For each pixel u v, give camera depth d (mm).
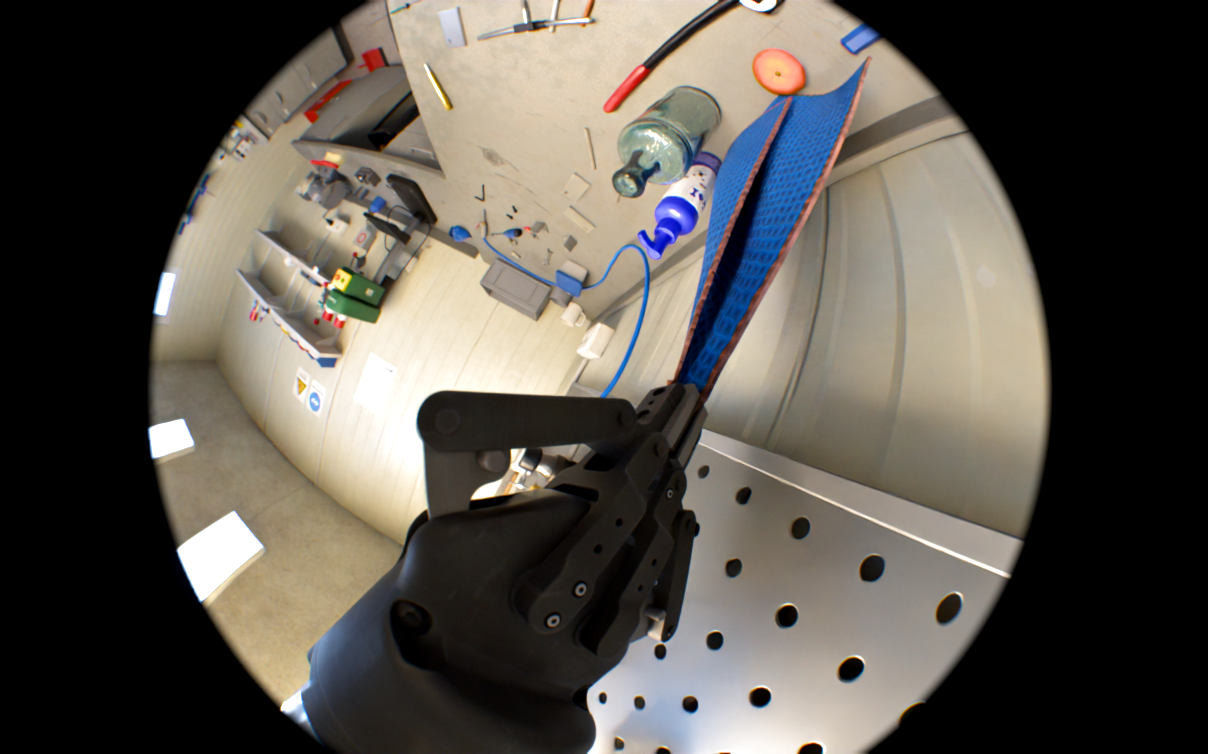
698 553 118
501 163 412
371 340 1069
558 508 58
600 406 70
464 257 1166
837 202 132
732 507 117
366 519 1097
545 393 1331
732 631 72
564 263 767
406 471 1167
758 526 97
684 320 340
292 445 917
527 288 1066
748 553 93
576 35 108
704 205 240
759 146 113
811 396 121
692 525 88
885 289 85
